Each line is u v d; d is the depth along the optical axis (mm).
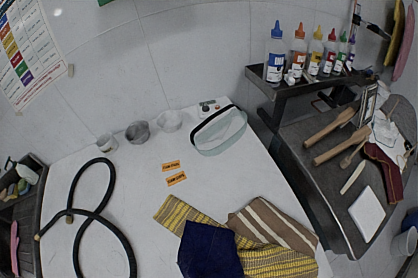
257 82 402
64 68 268
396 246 402
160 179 370
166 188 354
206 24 330
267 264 210
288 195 303
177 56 381
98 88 362
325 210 246
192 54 390
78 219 317
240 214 284
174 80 436
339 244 210
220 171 364
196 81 463
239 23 346
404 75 461
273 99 362
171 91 462
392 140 254
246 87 540
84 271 227
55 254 241
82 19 204
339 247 209
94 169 416
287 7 316
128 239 285
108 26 251
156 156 415
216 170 367
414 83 365
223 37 372
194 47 375
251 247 240
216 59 423
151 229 297
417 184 465
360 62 578
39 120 324
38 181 393
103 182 384
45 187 395
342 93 492
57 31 188
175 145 429
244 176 347
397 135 258
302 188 334
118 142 470
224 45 393
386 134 271
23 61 173
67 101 340
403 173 199
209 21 325
